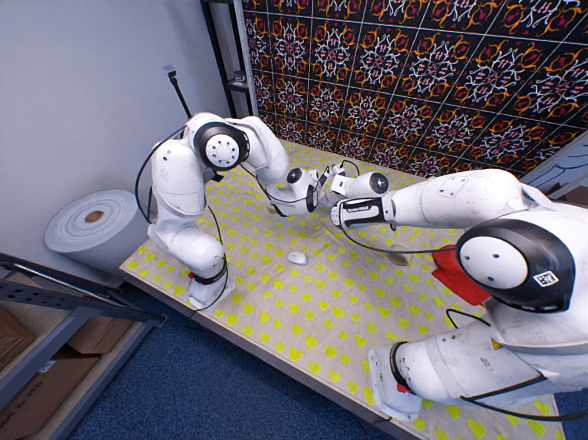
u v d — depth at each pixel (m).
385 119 1.083
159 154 0.395
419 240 0.972
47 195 0.993
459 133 0.991
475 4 0.682
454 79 0.847
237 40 1.582
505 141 0.939
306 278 0.850
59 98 0.920
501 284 0.228
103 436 1.041
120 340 1.182
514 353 0.267
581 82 0.716
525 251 0.206
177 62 1.354
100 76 1.023
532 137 0.888
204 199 0.536
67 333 0.828
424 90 0.917
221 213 1.057
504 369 0.282
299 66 1.058
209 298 0.752
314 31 0.918
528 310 0.233
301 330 0.731
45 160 0.946
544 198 0.264
